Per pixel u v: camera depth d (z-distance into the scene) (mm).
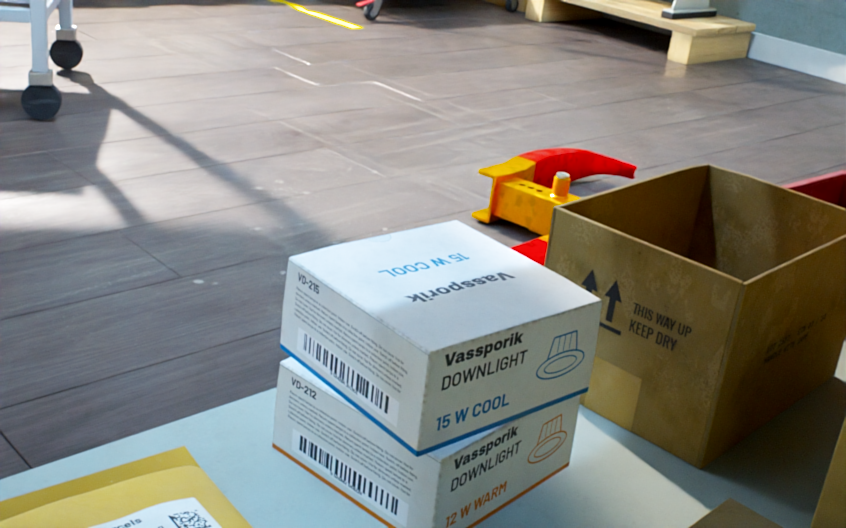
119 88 2169
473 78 2609
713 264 1037
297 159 1875
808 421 892
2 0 1820
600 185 1935
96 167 1721
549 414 733
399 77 2530
